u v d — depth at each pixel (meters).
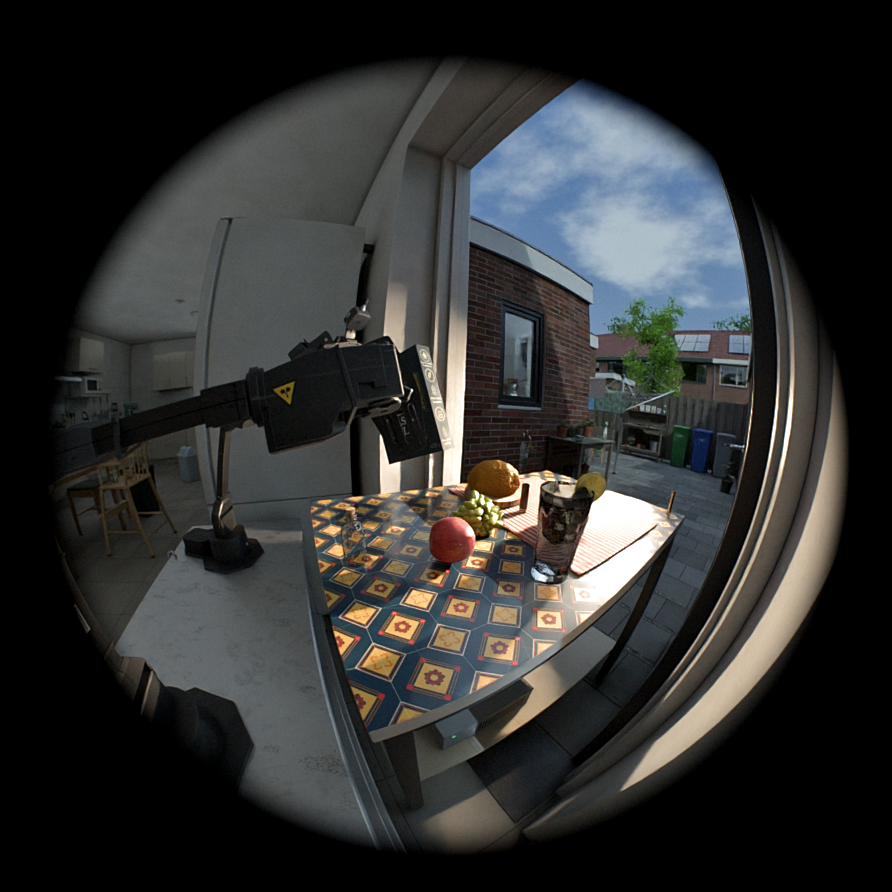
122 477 1.117
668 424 5.590
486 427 2.473
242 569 0.567
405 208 0.681
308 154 0.735
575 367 3.009
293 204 1.130
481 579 0.398
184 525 1.644
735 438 3.661
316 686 0.307
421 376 0.444
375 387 0.196
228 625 0.373
